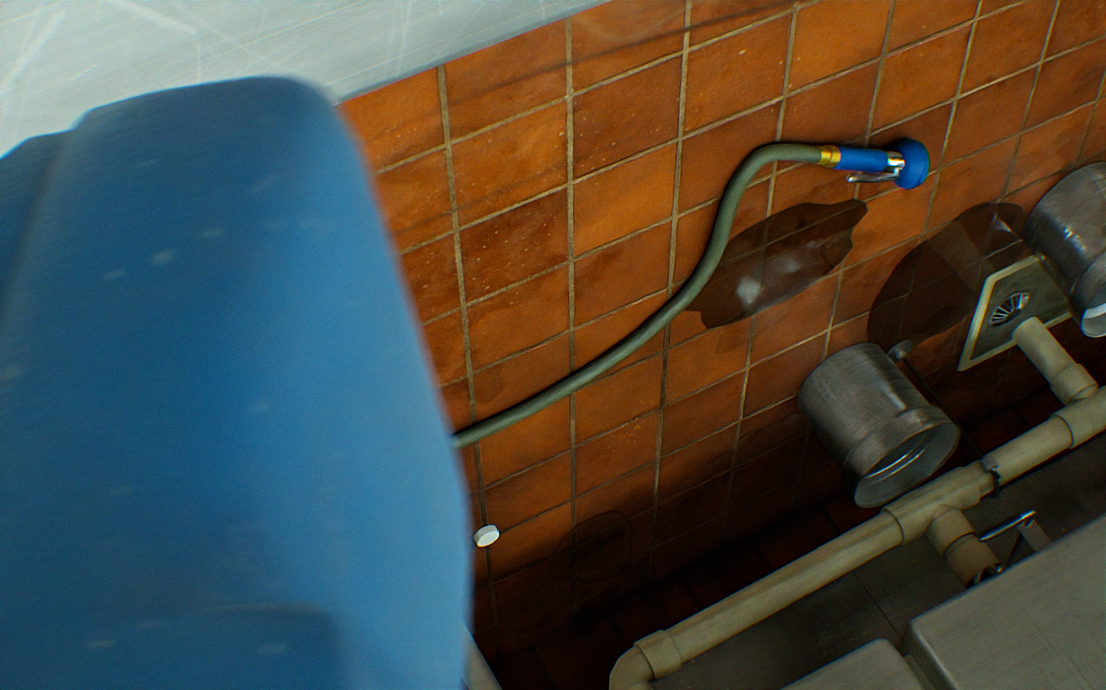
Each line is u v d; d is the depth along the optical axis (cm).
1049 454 285.9
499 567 282.2
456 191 201.8
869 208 252.9
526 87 193.7
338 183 5.5
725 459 293.5
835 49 217.7
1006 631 233.4
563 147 205.5
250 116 5.2
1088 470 332.8
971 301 295.1
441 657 6.0
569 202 214.6
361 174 5.9
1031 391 341.9
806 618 315.1
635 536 299.2
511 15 47.0
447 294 216.7
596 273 229.9
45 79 40.4
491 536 269.5
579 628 314.0
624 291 236.7
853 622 314.3
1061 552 240.6
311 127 5.4
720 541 319.6
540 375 242.6
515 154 202.0
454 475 6.8
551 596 301.0
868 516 327.0
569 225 218.4
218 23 41.9
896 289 277.3
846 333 280.2
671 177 221.5
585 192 214.7
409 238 204.2
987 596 236.7
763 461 301.9
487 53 186.1
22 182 5.1
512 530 274.4
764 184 233.7
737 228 238.9
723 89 212.5
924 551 322.9
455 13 45.8
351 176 5.7
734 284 250.1
